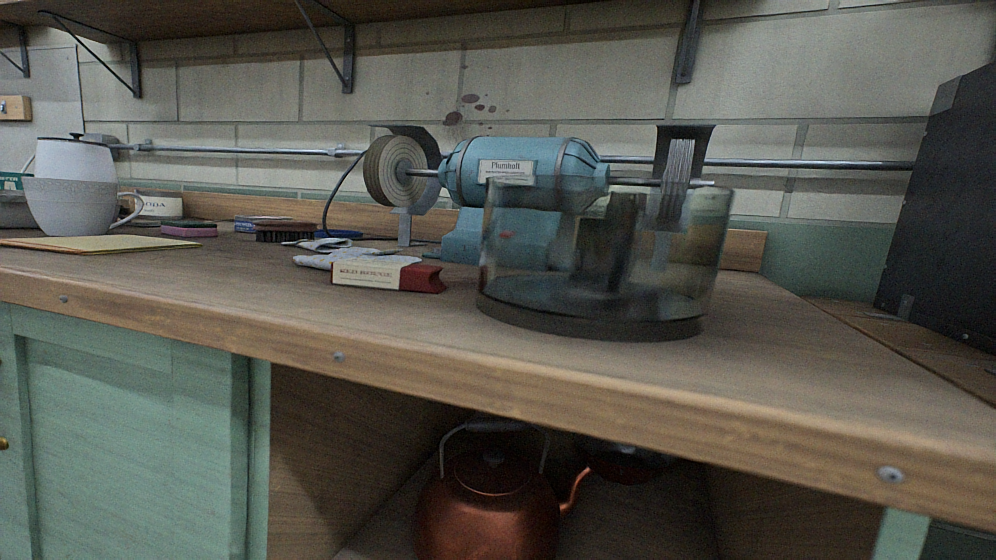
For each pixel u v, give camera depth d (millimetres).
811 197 718
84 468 473
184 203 1183
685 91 759
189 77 1144
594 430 220
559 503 565
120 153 1276
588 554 542
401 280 398
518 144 609
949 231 523
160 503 437
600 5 785
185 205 1183
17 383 482
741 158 721
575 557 536
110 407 444
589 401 219
